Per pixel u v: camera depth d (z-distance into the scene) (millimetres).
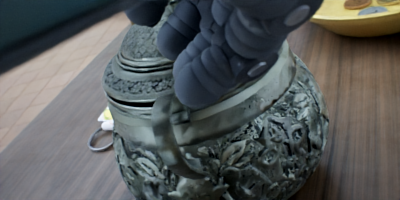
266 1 74
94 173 287
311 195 208
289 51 185
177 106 158
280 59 177
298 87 180
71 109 388
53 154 327
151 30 174
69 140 338
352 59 303
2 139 2324
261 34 89
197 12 132
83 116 367
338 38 336
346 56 309
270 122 168
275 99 170
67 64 3044
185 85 104
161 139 137
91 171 290
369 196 195
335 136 239
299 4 82
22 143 362
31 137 366
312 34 357
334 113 257
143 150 177
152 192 180
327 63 309
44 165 317
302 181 185
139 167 180
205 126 162
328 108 263
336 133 241
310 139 178
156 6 139
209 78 102
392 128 229
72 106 393
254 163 166
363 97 261
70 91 426
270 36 90
